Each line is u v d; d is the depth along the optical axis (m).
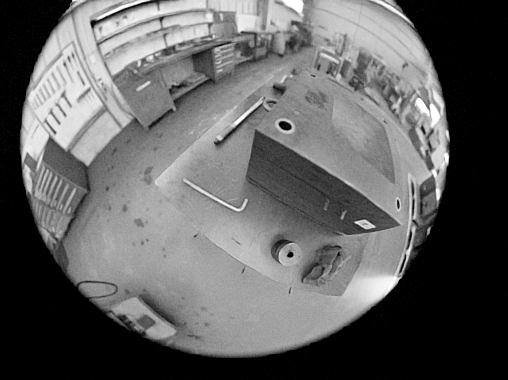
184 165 0.549
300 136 0.237
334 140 0.230
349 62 2.737
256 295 0.550
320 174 0.209
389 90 2.451
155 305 0.338
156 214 0.996
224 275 0.693
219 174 0.525
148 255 0.725
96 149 1.340
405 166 1.042
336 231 0.321
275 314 0.361
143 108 1.380
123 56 1.101
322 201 0.261
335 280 0.195
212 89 2.235
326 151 0.214
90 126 1.105
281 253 0.277
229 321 0.333
